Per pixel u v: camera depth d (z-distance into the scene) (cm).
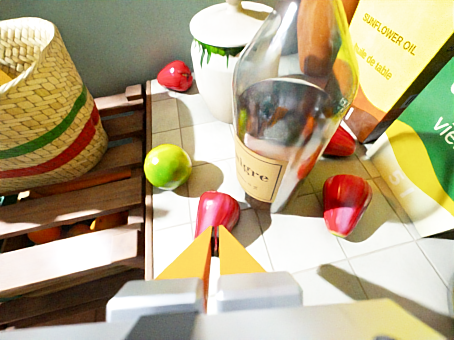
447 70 20.5
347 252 26.2
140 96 47.6
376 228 27.6
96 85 47.3
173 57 46.0
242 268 7.7
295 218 28.9
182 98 44.5
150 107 43.5
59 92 26.1
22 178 32.0
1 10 33.4
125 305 5.2
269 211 28.4
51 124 26.7
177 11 39.0
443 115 21.6
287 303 5.4
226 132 38.4
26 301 60.0
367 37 28.9
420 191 25.7
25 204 34.7
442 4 20.0
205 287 8.2
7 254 30.3
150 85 47.8
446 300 23.0
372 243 26.6
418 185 25.8
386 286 24.0
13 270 29.0
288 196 24.4
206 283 8.7
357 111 34.2
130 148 40.1
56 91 25.6
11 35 30.6
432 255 25.5
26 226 32.5
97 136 36.1
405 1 23.1
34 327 95.8
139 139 43.8
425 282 24.0
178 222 29.5
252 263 8.2
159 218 30.0
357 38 30.6
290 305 5.4
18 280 28.3
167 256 27.1
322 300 23.6
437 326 21.8
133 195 34.5
